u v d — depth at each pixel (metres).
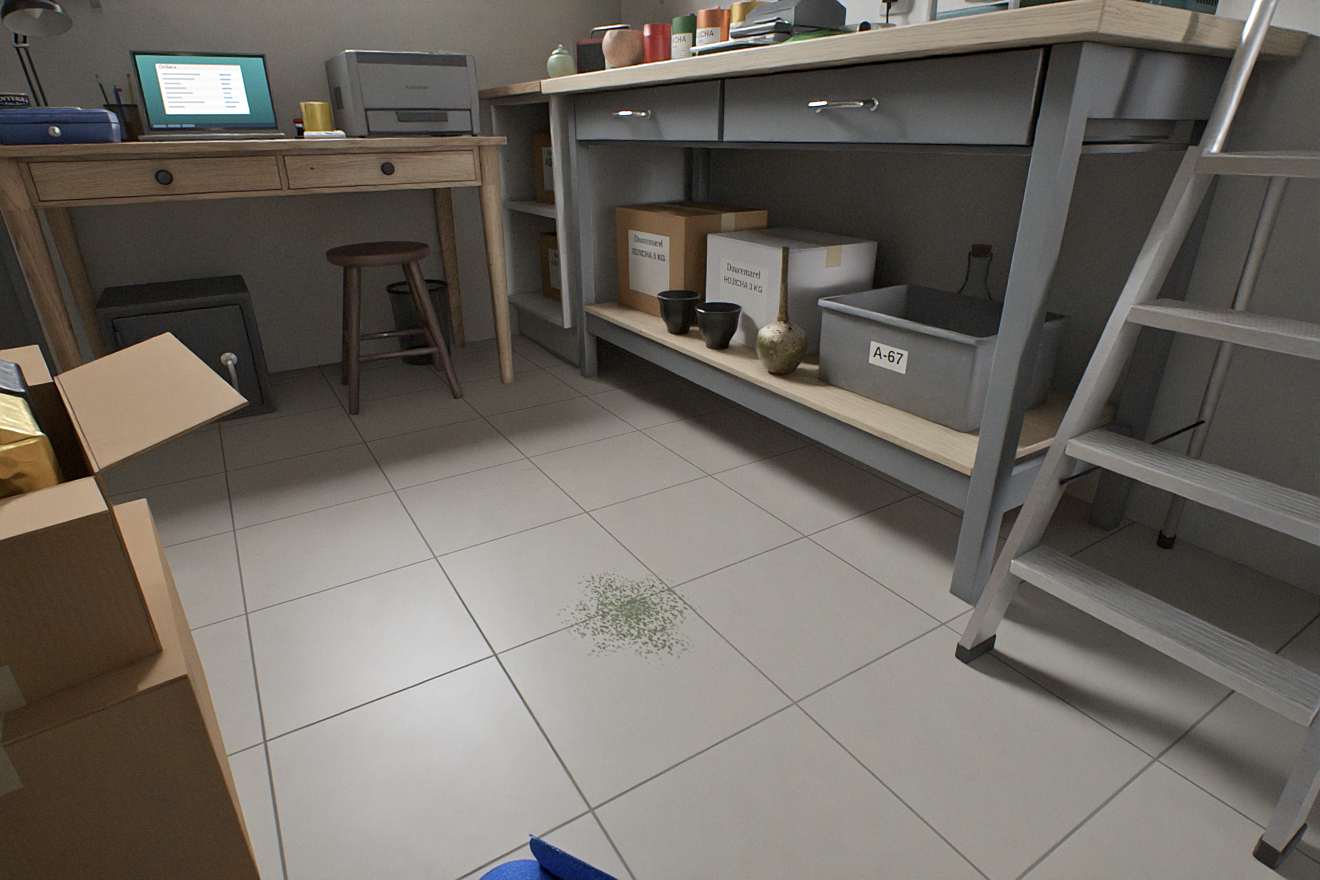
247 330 1.991
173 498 1.606
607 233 2.348
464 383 2.328
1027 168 1.509
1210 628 0.876
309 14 2.169
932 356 1.305
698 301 2.017
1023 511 1.017
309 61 2.209
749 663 1.093
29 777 0.599
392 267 2.547
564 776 0.904
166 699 0.649
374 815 0.853
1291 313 1.183
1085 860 0.791
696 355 1.777
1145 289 0.920
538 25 2.533
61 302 1.639
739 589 1.270
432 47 2.378
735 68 1.345
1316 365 1.170
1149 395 1.324
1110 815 0.842
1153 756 0.921
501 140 2.018
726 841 0.818
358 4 2.227
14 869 0.613
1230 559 1.340
